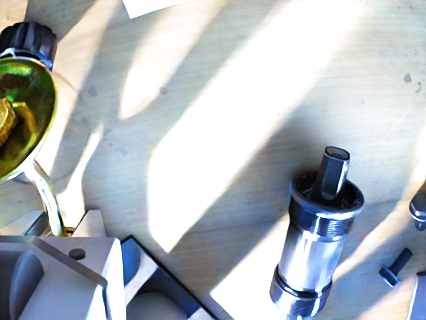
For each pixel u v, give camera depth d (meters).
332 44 0.171
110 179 0.221
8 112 0.137
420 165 0.205
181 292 0.263
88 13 0.167
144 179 0.221
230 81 0.187
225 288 0.265
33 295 0.121
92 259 0.143
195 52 0.179
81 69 0.185
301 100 0.190
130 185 0.223
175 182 0.221
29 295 0.119
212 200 0.227
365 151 0.203
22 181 0.224
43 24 0.170
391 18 0.158
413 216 0.211
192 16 0.168
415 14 0.153
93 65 0.183
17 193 0.228
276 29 0.169
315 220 0.190
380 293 0.264
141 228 0.240
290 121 0.197
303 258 0.207
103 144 0.209
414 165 0.205
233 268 0.255
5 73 0.147
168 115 0.199
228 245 0.244
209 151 0.209
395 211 0.224
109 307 0.133
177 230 0.240
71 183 0.224
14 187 0.226
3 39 0.151
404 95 0.182
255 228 0.236
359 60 0.174
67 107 0.197
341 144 0.202
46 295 0.121
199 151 0.210
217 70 0.184
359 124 0.194
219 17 0.168
